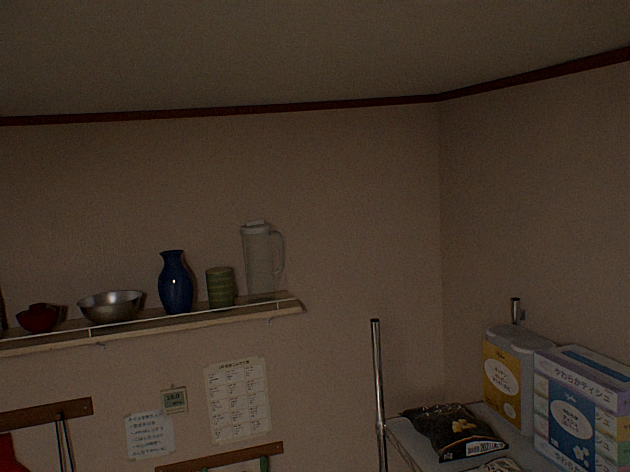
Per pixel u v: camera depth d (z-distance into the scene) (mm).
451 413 1359
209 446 1886
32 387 1710
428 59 1005
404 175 1889
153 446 1837
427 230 1947
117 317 1563
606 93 1175
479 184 1679
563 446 1196
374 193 1874
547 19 733
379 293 1944
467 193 1752
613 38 973
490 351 1439
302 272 1860
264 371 1888
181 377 1820
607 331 1248
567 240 1335
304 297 1877
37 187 1615
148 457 1840
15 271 1640
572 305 1346
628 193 1148
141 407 1804
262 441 1932
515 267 1550
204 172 1722
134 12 530
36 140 1593
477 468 1202
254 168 1759
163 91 1185
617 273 1200
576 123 1265
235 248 1788
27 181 1606
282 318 1871
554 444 1223
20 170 1597
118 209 1679
